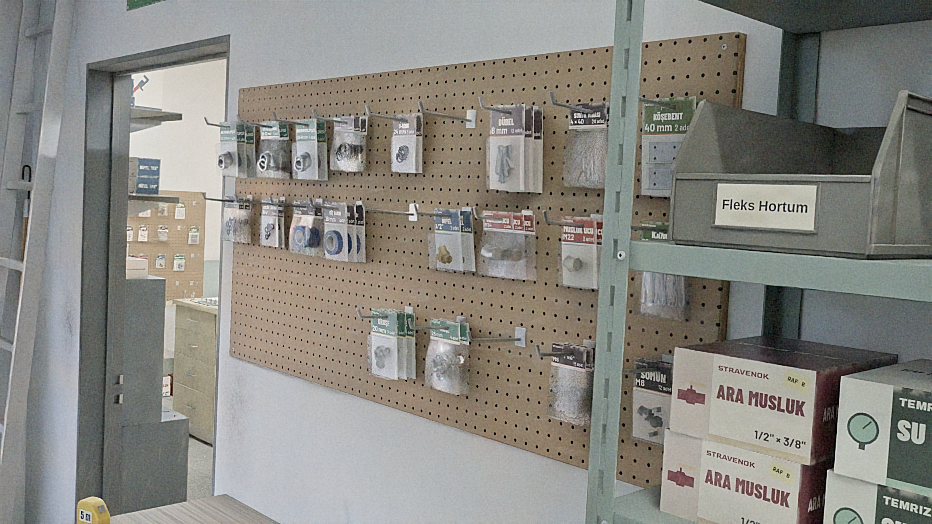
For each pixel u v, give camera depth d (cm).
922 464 78.3
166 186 731.0
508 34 162.4
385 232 184.9
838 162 114.4
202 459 569.3
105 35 296.6
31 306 306.7
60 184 327.2
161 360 349.4
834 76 118.9
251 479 228.9
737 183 86.9
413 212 178.1
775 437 88.3
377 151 186.8
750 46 127.8
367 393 189.5
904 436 79.3
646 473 138.1
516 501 161.3
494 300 162.0
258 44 225.8
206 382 597.9
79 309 314.0
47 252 337.3
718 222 88.3
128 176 319.8
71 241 319.4
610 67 142.9
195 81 741.0
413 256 178.4
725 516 92.2
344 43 199.1
